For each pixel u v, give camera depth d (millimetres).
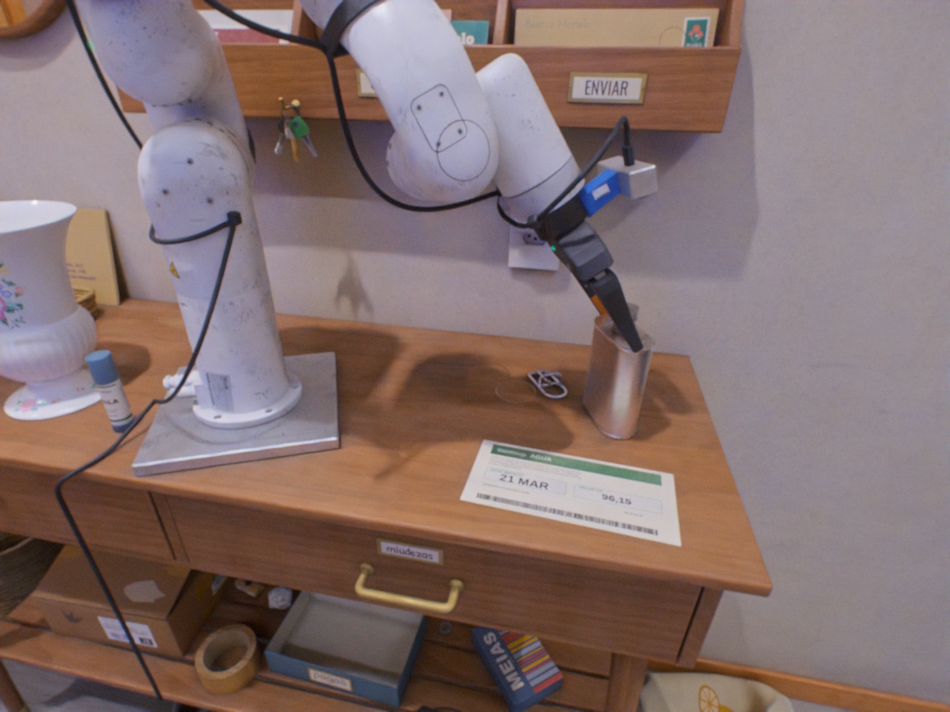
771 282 719
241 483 531
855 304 711
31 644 963
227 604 1041
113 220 884
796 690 1092
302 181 784
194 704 884
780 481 869
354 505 507
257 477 539
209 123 501
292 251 844
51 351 597
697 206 691
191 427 585
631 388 568
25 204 628
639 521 493
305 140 655
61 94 794
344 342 809
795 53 593
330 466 556
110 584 933
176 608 915
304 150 760
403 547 531
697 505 514
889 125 608
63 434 597
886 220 655
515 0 612
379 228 795
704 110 571
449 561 530
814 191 656
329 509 502
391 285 838
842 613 981
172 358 757
